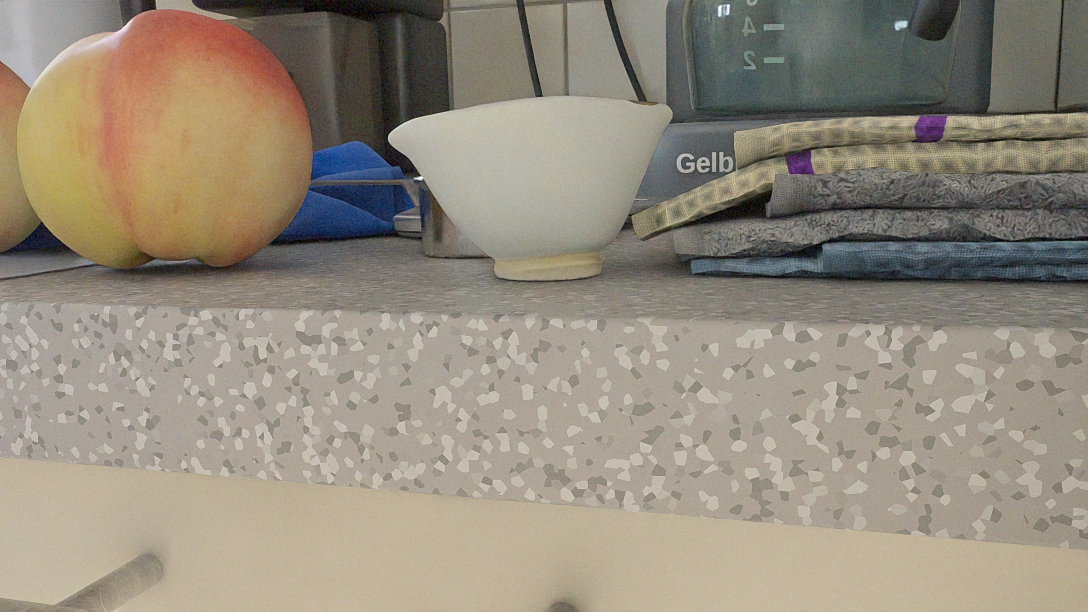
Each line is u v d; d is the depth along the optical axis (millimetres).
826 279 235
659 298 212
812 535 224
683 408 186
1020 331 167
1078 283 218
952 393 171
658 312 193
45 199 271
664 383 187
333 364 208
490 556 250
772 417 182
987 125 230
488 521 248
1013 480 171
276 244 377
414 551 256
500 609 251
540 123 228
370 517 258
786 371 179
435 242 309
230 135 264
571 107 228
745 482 185
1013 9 687
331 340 207
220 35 271
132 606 288
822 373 178
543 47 791
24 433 237
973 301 197
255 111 269
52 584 296
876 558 220
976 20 542
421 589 257
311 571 267
